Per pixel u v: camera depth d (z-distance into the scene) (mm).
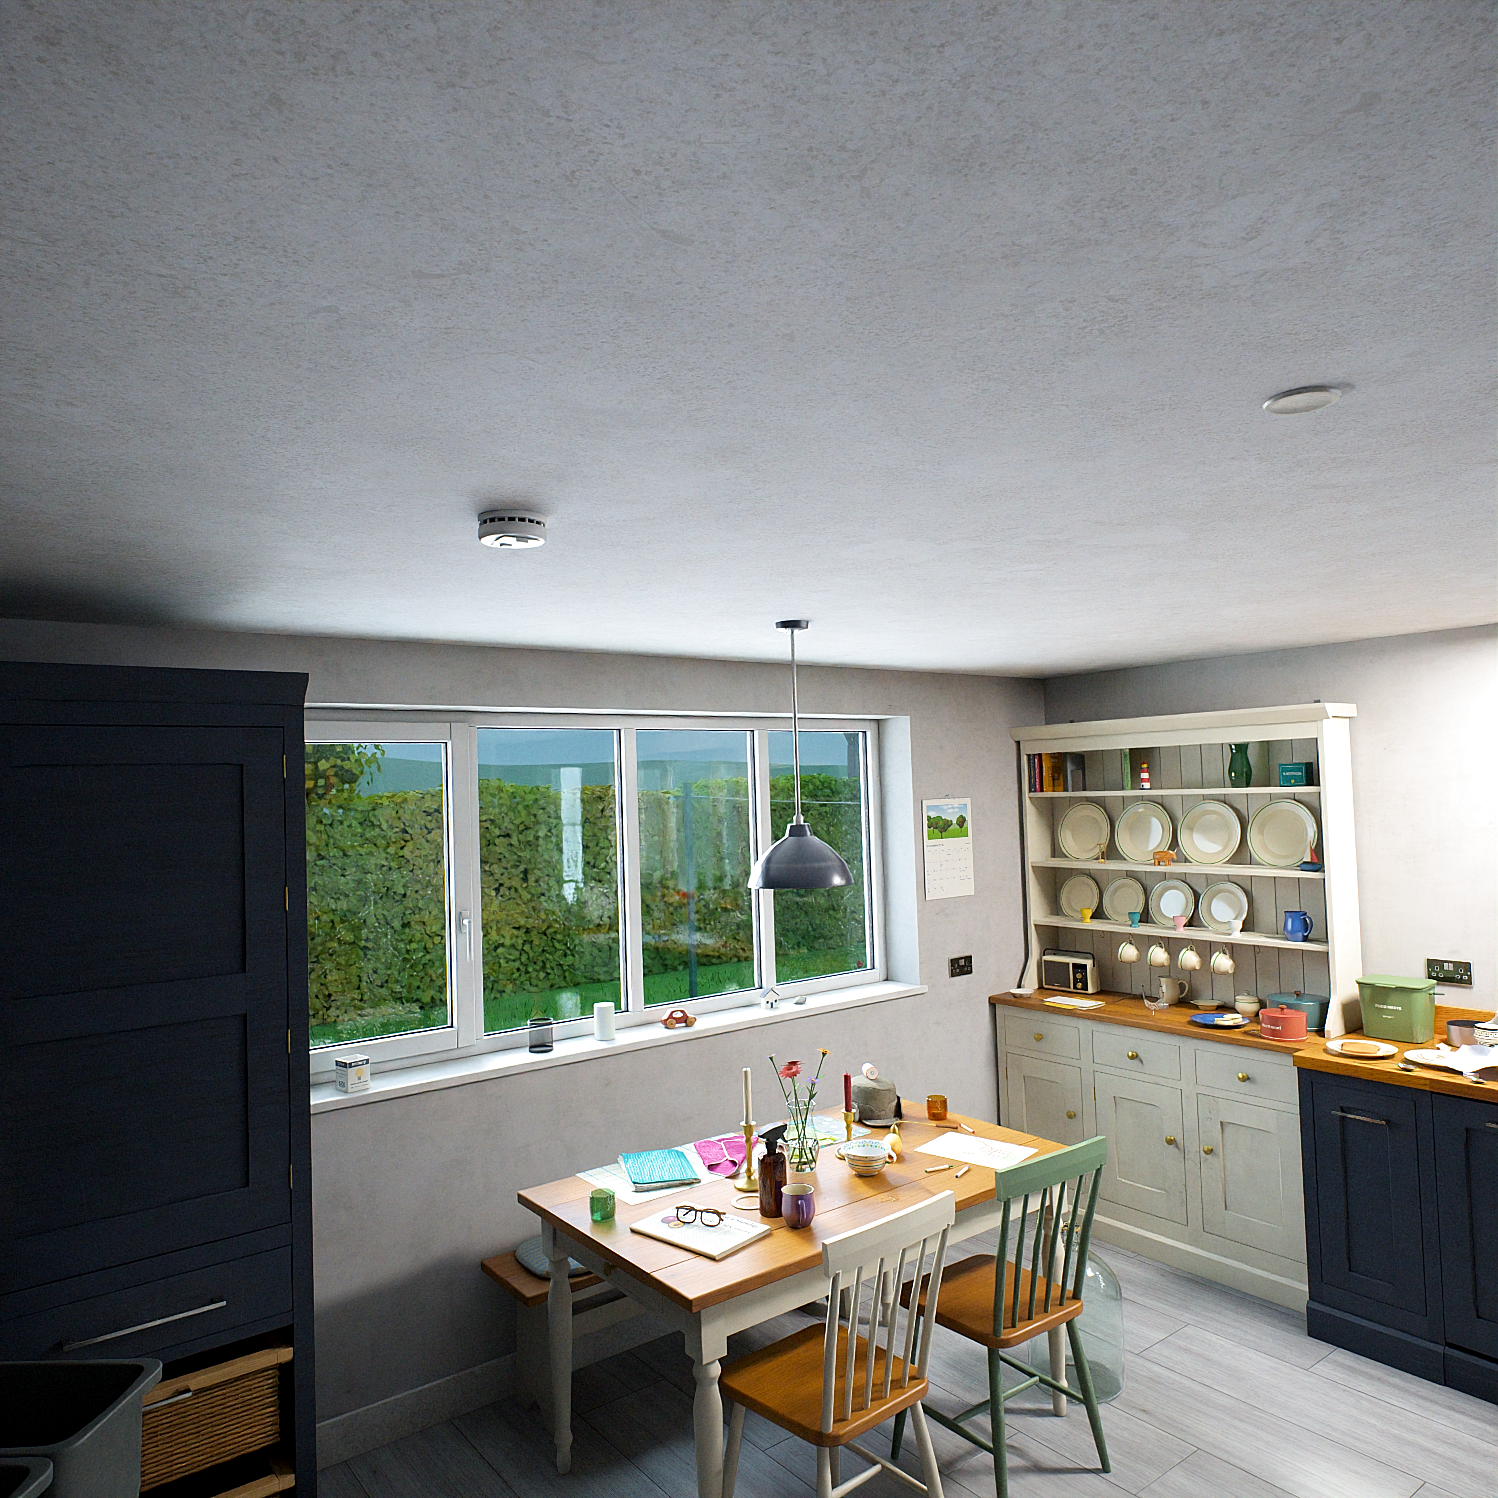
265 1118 2421
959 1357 3488
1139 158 846
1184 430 1514
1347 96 776
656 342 1162
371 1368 3115
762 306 1083
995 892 4846
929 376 1283
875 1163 3013
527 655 3522
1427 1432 3015
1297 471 1738
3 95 729
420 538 1995
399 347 1153
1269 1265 3817
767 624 3168
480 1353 3312
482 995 3567
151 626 2861
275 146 795
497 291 1033
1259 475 1754
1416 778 3853
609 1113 3620
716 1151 3264
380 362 1191
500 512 1813
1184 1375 3341
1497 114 803
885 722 4685
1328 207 928
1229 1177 3942
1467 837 3727
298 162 815
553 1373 2960
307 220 897
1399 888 3898
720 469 1627
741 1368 2612
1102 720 4869
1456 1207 3226
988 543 2189
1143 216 933
